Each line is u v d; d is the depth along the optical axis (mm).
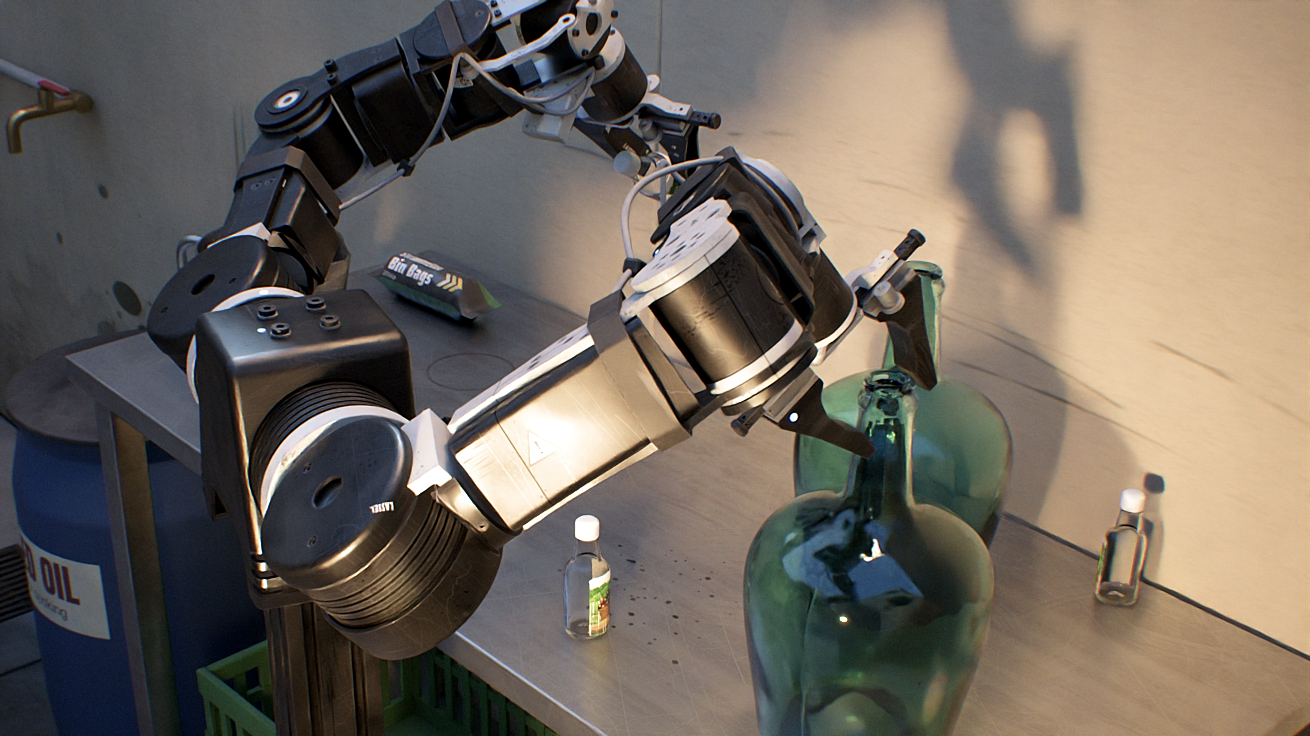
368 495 895
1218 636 1443
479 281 2013
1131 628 1455
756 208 952
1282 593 1427
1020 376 1578
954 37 1518
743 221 967
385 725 2371
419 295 2035
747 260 868
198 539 2384
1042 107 1469
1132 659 1414
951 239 1592
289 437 968
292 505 933
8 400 2398
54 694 2563
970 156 1546
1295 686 1377
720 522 1615
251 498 1011
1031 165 1497
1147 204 1418
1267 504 1414
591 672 1401
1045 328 1540
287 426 982
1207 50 1331
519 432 885
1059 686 1381
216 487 1089
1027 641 1439
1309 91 1275
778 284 924
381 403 1004
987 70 1502
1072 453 1558
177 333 1141
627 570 1540
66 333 3307
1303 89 1278
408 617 913
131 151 2853
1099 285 1480
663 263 876
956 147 1555
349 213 2383
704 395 899
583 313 2050
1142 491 1510
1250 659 1412
